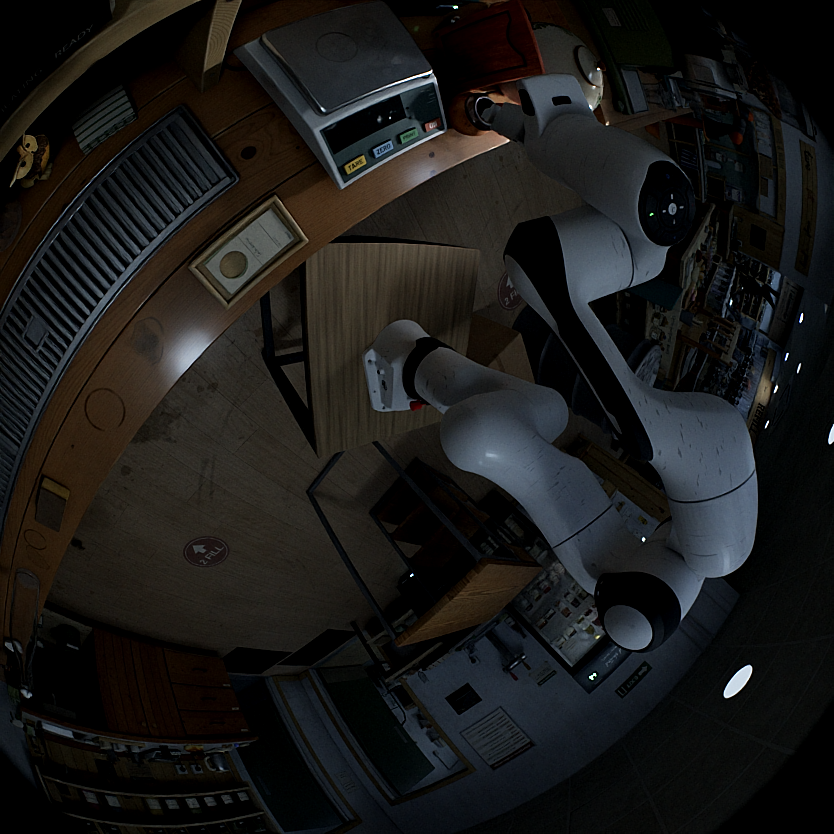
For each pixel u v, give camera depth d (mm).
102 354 328
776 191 1085
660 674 1689
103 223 239
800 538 1008
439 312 732
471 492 2797
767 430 3535
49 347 261
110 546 1179
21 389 239
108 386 353
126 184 224
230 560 1700
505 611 2494
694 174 2160
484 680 2476
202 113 231
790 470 1797
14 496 278
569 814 813
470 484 2710
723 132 936
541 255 238
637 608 232
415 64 254
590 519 362
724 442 183
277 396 1384
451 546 2031
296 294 1197
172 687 1363
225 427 1311
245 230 359
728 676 893
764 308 3802
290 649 2700
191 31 83
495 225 1503
